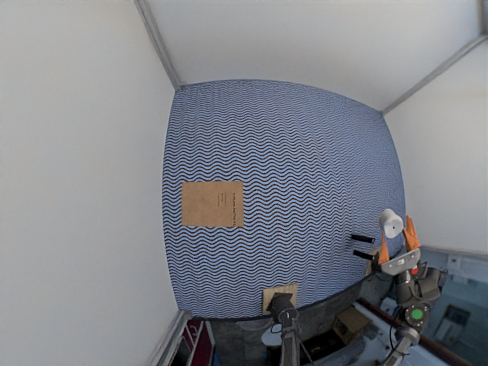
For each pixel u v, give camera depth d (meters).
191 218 0.421
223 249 0.410
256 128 0.473
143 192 0.327
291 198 0.434
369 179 0.444
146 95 0.302
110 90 0.158
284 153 0.458
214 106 0.490
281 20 0.201
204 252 0.409
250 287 0.388
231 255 0.407
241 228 0.421
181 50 0.319
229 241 0.415
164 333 0.219
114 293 0.140
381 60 0.174
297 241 0.412
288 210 0.428
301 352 0.718
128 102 0.231
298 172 0.448
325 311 1.074
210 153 0.458
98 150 0.165
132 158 0.280
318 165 0.452
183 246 0.411
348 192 0.436
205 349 0.689
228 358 0.937
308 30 0.215
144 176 0.336
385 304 0.768
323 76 0.431
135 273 0.228
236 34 0.279
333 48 0.255
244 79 0.517
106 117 0.171
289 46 0.312
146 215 0.331
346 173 0.448
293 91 0.508
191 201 0.429
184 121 0.480
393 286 0.911
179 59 0.361
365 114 0.507
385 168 0.454
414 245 0.105
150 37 0.204
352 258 0.391
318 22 0.165
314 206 0.429
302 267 0.396
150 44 0.225
